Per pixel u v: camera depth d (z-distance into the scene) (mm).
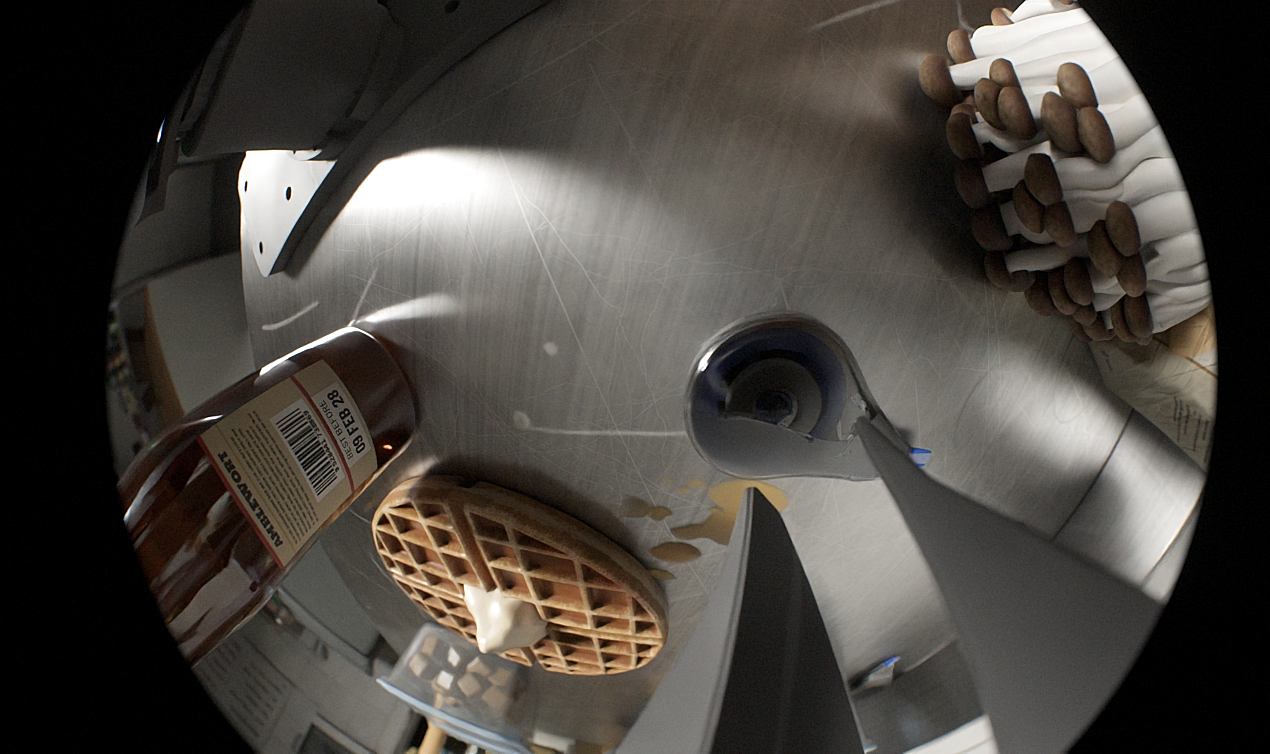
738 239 92
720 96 76
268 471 53
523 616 144
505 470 131
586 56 73
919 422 109
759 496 78
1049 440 107
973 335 94
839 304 96
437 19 57
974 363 98
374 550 182
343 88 53
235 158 761
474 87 76
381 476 145
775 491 124
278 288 107
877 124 73
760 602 54
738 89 75
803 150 80
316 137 61
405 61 63
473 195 91
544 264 98
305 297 108
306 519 63
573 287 101
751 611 51
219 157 595
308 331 115
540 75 75
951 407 106
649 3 65
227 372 703
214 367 639
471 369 114
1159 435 64
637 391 112
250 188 76
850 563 141
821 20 62
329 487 74
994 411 104
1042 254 51
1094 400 95
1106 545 87
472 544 136
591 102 79
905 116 71
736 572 57
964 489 121
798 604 61
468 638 182
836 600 155
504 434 124
